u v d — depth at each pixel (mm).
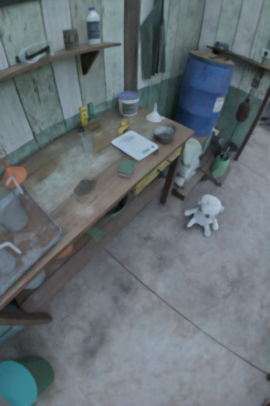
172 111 1984
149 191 1532
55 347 1004
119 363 966
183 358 976
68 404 746
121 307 1206
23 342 992
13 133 778
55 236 655
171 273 1356
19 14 411
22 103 721
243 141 1892
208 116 1498
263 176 2006
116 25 773
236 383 799
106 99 1142
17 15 409
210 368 908
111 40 833
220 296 1230
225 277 1317
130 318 1160
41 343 1009
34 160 906
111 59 936
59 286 1075
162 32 916
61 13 530
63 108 929
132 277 1339
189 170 1557
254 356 906
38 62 516
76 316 1153
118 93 1182
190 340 1051
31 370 693
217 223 1613
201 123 1579
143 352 1015
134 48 994
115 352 1013
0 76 457
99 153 929
